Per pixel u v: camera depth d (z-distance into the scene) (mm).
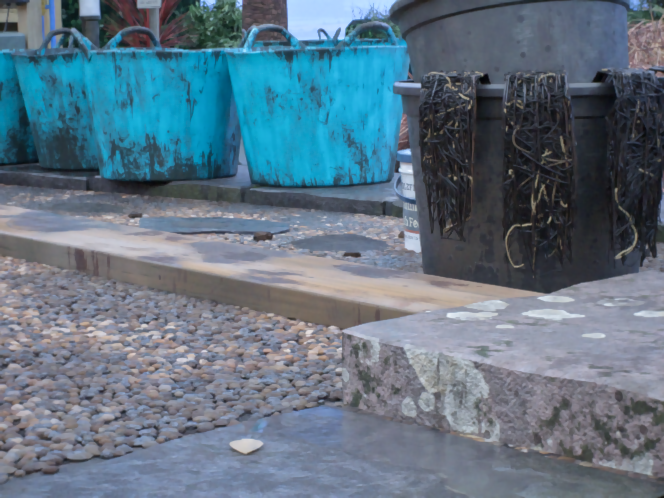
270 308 2291
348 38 3667
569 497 1373
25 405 1747
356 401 1731
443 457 1510
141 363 1957
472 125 2286
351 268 2414
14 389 1836
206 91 3913
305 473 1460
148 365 1963
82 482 1447
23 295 2502
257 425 1640
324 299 2188
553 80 2262
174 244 2723
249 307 2333
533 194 2280
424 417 1651
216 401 1758
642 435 1452
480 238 2383
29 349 2058
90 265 2693
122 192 4057
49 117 4287
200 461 1506
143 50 3852
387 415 1690
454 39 2393
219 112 3955
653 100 2316
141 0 9698
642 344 1633
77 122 4271
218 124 3961
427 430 1612
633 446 1461
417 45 2466
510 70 2358
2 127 4539
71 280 2640
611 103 2328
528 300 1914
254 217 3485
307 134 3702
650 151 2327
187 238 2800
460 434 1609
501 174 2345
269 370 1903
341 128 3709
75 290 2531
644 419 1449
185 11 18802
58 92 4252
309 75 3666
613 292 1960
